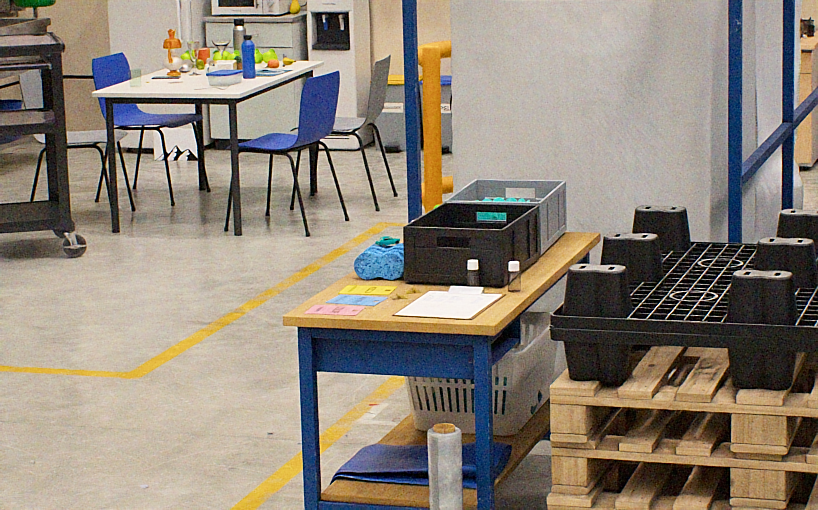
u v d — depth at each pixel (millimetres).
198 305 9553
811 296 5936
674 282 6163
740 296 5611
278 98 13735
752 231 8097
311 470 6054
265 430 7585
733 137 6973
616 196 7313
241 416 7770
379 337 5917
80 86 14627
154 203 12110
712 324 5614
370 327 5884
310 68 11995
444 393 6601
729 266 6332
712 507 5741
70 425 7717
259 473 7092
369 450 6399
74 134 11755
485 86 7372
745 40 7601
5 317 9427
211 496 6867
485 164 7451
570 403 5735
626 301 5730
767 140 7754
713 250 6563
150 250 10798
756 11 8755
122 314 9421
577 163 7315
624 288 5725
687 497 5757
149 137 13846
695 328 5630
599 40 7189
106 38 14501
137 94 11052
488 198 7048
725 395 5692
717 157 7435
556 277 6428
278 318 9264
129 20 13727
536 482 6916
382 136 13694
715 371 5846
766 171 8631
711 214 7271
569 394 5731
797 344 5559
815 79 12584
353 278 6409
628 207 7323
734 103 6951
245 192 12381
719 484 5884
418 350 5927
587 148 7288
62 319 9359
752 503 5661
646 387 5705
